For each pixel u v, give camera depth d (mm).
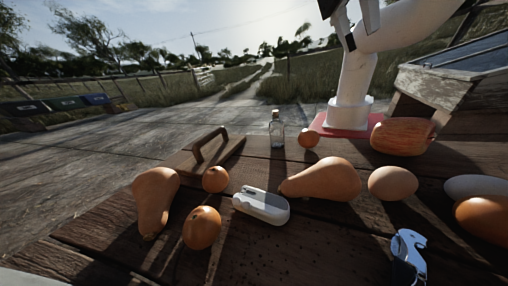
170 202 252
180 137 2783
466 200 177
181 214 250
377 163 290
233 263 180
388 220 200
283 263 173
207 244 180
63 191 1829
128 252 214
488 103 1250
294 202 238
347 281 156
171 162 399
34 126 4038
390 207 214
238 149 410
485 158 275
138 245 219
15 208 1703
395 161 290
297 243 188
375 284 154
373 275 159
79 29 34076
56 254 233
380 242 181
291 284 158
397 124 270
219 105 4724
